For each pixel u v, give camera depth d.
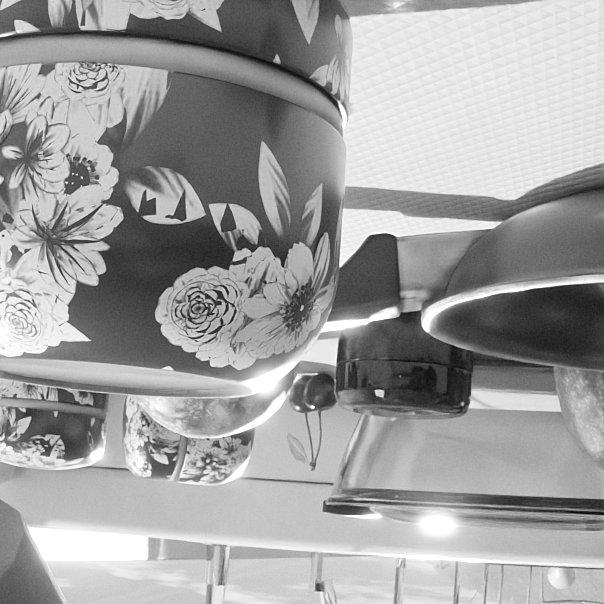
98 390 0.267
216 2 0.215
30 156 0.207
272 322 0.221
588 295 0.513
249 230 0.213
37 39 0.213
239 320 0.216
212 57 0.214
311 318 0.231
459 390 0.630
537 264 0.375
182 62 0.212
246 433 0.876
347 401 0.637
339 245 0.241
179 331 0.212
